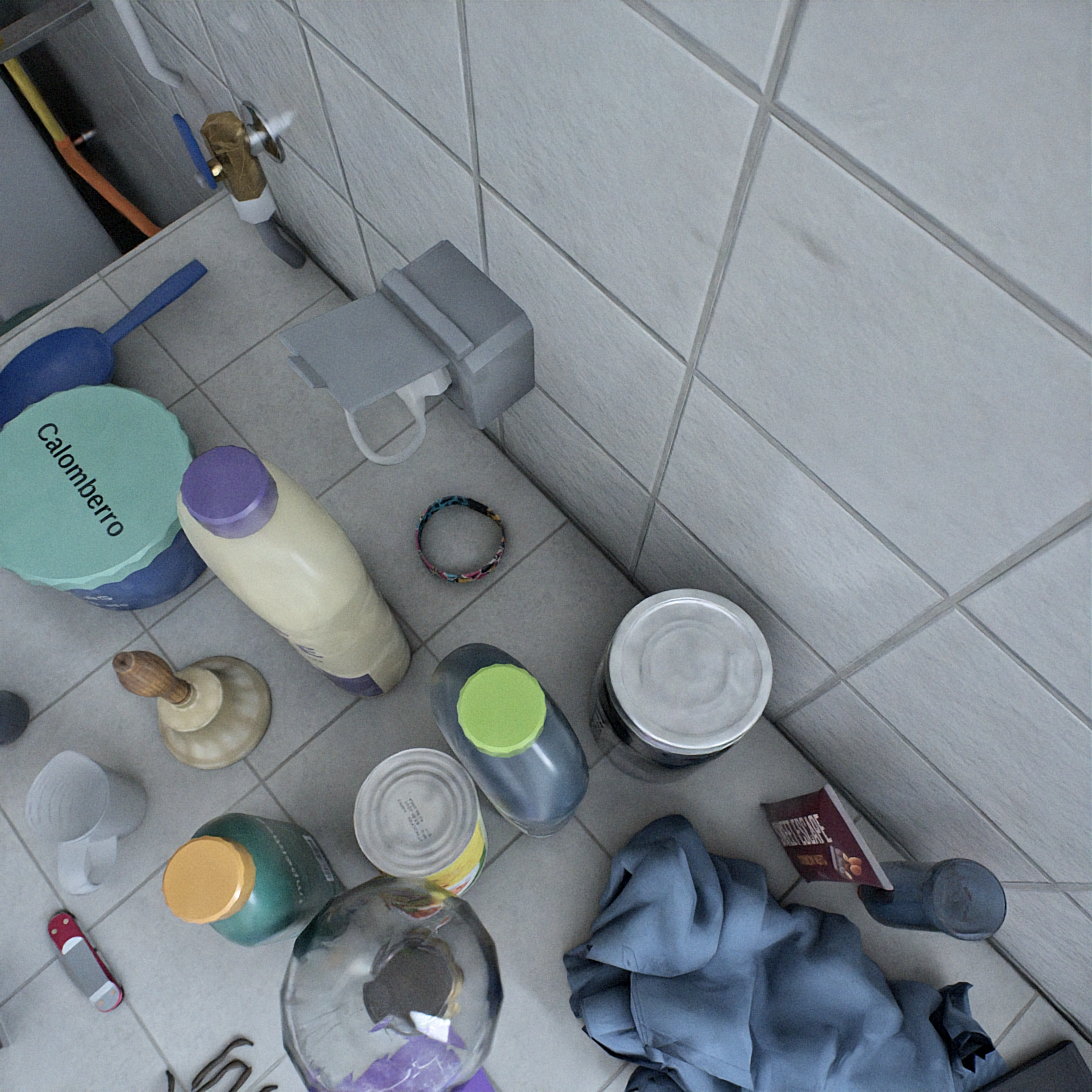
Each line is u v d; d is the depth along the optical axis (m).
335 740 0.649
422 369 0.490
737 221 0.314
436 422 0.739
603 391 0.501
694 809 0.627
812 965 0.531
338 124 0.547
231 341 0.770
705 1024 0.494
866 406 0.327
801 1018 0.530
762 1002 0.538
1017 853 0.478
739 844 0.619
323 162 0.614
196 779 0.641
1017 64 0.202
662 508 0.548
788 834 0.562
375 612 0.525
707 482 0.474
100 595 0.640
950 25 0.209
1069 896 0.463
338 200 0.643
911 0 0.212
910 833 0.586
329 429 0.738
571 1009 0.554
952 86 0.218
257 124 0.653
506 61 0.361
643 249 0.373
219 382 0.756
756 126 0.277
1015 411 0.272
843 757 0.589
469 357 0.505
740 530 0.481
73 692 0.664
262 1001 0.589
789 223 0.295
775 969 0.551
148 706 0.660
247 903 0.460
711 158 0.303
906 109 0.232
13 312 1.306
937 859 0.578
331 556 0.454
